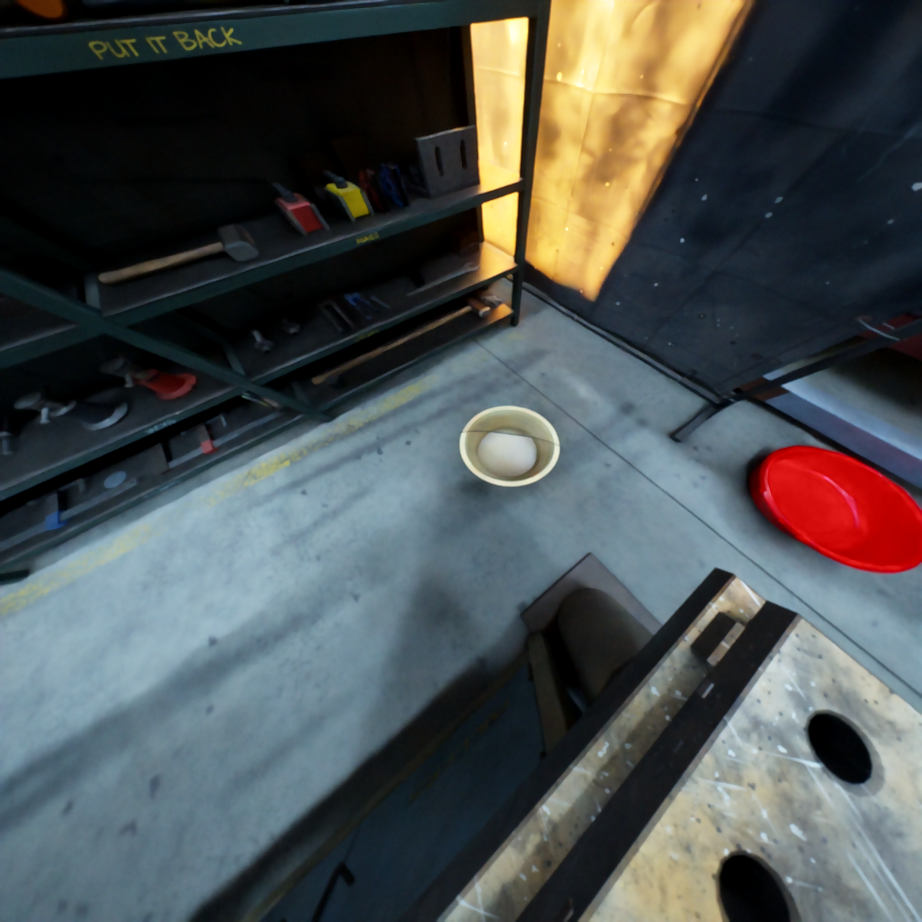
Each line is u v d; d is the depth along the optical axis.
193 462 1.000
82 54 0.321
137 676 0.791
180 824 0.647
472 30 0.881
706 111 0.613
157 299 0.540
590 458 1.100
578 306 1.395
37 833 0.647
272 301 0.936
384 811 0.572
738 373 1.017
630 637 0.572
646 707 0.305
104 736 0.728
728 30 0.527
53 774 0.695
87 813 0.660
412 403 1.273
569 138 0.888
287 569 0.924
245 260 0.600
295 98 0.613
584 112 0.802
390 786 0.620
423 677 0.770
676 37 0.589
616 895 0.203
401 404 1.271
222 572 0.926
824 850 0.211
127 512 1.045
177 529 1.006
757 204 0.662
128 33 0.326
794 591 0.846
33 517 0.911
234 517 1.022
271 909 0.533
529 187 0.833
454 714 0.729
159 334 0.826
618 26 0.630
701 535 0.938
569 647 0.680
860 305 0.653
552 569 0.899
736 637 0.308
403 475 1.088
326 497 1.051
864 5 0.429
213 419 1.077
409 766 0.639
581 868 0.223
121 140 0.532
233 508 1.040
